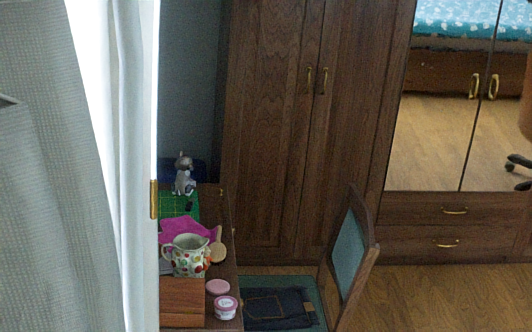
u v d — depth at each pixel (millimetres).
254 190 3716
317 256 3955
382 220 3866
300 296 3110
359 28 3317
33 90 239
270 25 3280
